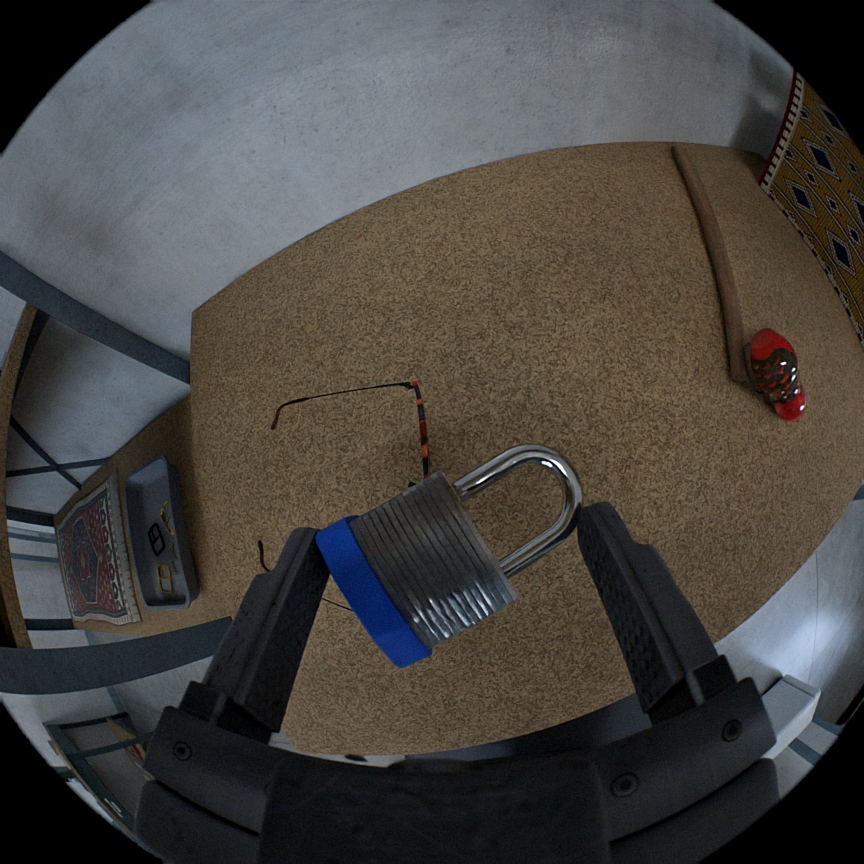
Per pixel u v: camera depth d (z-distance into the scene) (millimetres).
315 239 286
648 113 204
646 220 223
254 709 52
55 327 191
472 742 165
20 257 89
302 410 244
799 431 157
